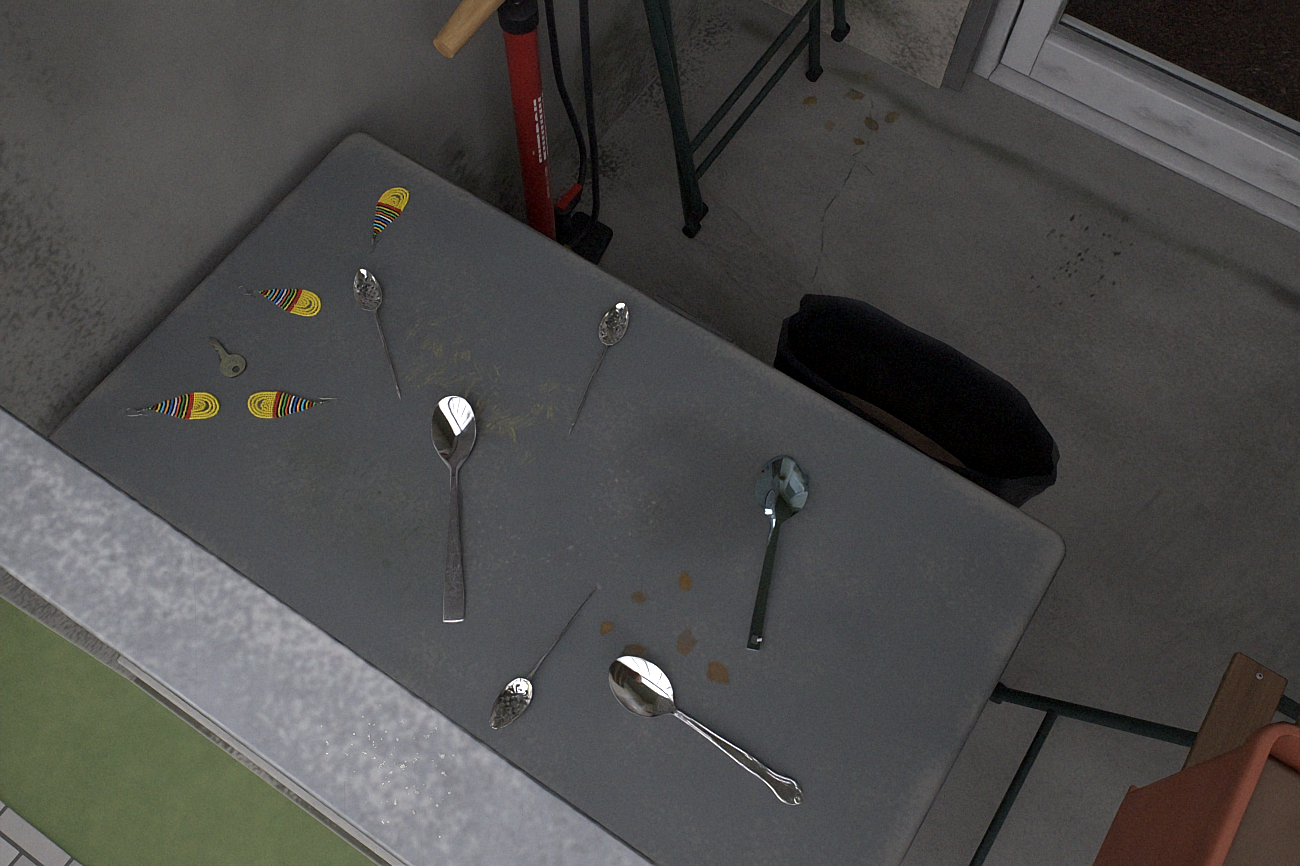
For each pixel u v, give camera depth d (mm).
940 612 992
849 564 1008
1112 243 1762
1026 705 1413
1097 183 1809
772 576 1001
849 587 999
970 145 1835
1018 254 1750
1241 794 448
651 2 1363
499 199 1625
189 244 1114
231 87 1052
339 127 1221
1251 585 1537
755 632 974
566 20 1524
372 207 1153
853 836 913
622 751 936
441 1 1261
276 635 460
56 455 490
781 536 1017
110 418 1049
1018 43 1815
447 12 1282
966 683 966
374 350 1085
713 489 1034
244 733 443
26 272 959
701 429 1059
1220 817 449
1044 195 1797
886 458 1051
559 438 1051
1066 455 1611
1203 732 1004
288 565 995
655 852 904
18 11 829
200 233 1119
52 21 857
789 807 921
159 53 960
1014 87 1871
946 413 1262
